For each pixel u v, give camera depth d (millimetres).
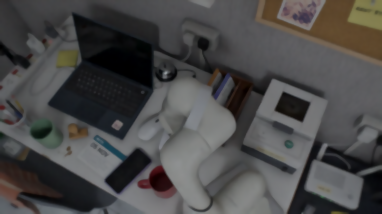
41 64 1238
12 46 1778
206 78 1193
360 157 1250
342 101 1021
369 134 987
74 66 1230
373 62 808
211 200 651
